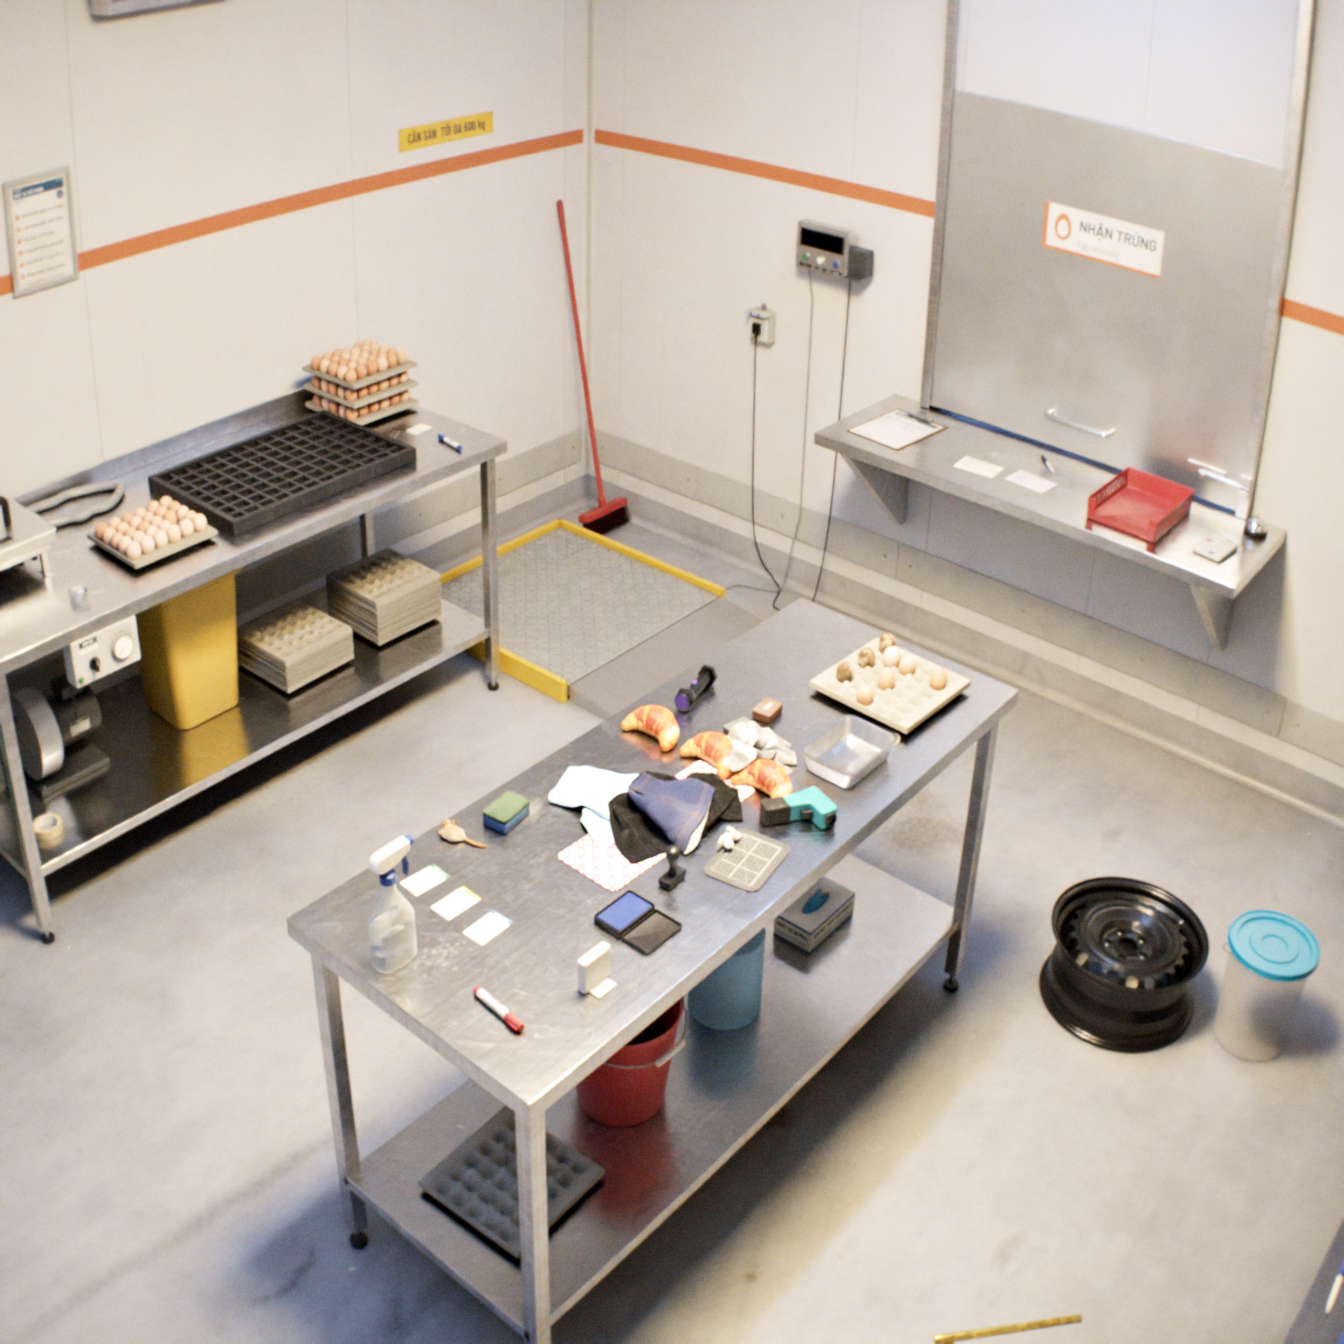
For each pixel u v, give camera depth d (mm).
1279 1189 3430
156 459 4889
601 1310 3195
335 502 4617
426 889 3021
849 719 3522
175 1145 3553
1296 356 4418
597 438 6685
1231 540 4481
